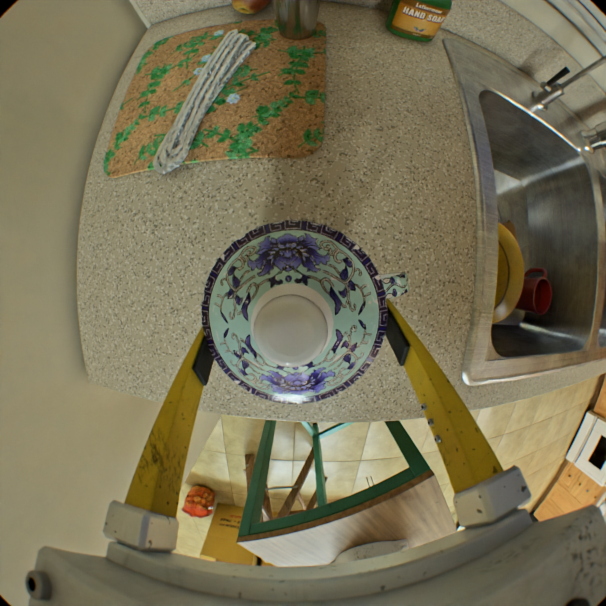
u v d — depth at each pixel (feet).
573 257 0.879
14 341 0.400
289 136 0.619
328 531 0.932
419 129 0.623
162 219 0.660
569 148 0.614
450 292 0.703
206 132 0.609
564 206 0.889
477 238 0.676
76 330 0.733
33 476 0.338
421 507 0.922
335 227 0.674
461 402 0.187
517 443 4.350
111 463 0.828
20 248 0.408
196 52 0.541
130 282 0.686
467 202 0.660
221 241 0.675
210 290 0.299
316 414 0.754
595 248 0.688
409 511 0.922
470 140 0.618
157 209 0.655
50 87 0.269
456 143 0.628
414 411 0.761
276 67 0.572
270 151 0.626
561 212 0.927
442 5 0.300
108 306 0.696
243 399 0.744
